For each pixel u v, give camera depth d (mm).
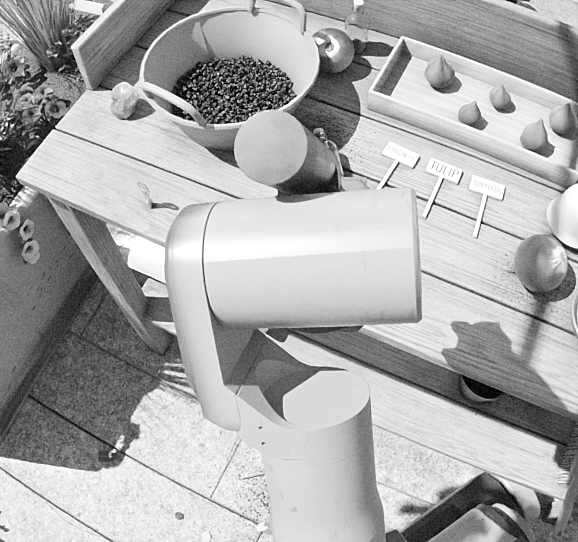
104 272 1135
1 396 1373
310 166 274
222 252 269
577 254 775
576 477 1078
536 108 894
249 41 918
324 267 258
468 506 1162
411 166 841
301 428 292
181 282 274
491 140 826
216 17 889
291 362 345
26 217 1240
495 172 841
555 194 822
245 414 294
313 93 918
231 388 292
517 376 697
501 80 897
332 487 304
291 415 305
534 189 827
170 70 886
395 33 972
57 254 1409
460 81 921
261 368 327
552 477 1145
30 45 1297
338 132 878
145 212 820
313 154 273
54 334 1525
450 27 906
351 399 312
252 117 264
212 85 904
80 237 1019
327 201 271
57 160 871
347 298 261
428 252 781
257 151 264
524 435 1192
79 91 1385
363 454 310
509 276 762
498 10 833
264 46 916
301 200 277
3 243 1194
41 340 1473
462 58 901
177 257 274
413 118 869
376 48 968
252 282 267
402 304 259
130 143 881
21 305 1337
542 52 858
